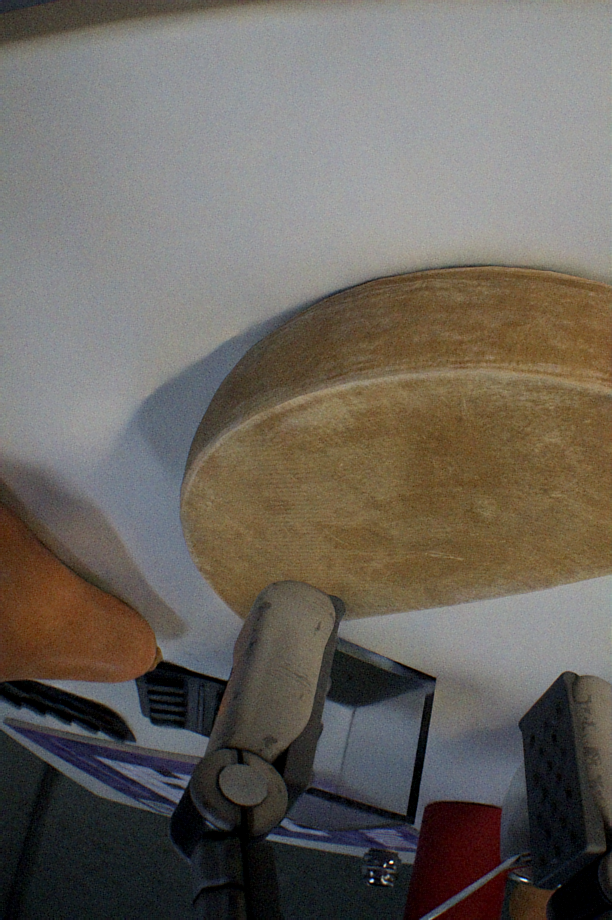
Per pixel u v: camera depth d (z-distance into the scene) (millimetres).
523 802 285
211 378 186
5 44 131
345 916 1671
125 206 153
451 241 147
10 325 185
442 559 169
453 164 135
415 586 179
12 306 179
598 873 99
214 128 137
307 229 151
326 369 142
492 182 137
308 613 118
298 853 1696
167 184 147
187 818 89
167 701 364
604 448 139
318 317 153
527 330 135
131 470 222
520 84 122
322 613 120
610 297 143
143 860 1464
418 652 277
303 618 117
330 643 117
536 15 114
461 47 119
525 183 136
